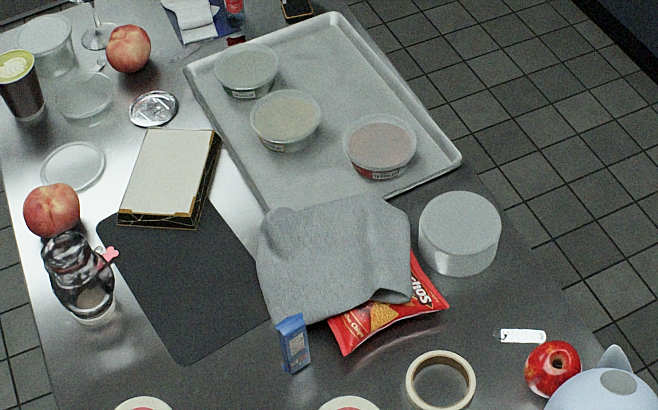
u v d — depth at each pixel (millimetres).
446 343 1134
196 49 1552
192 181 1303
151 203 1277
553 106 2646
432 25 2928
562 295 1173
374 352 1131
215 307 1184
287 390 1100
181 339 1152
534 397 1074
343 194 1307
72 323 1179
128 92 1488
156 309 1185
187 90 1482
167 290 1206
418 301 1127
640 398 810
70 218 1243
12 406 2044
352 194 1306
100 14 1645
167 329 1163
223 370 1122
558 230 2330
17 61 1396
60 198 1237
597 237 2307
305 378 1110
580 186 2429
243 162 1359
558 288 1181
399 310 1124
